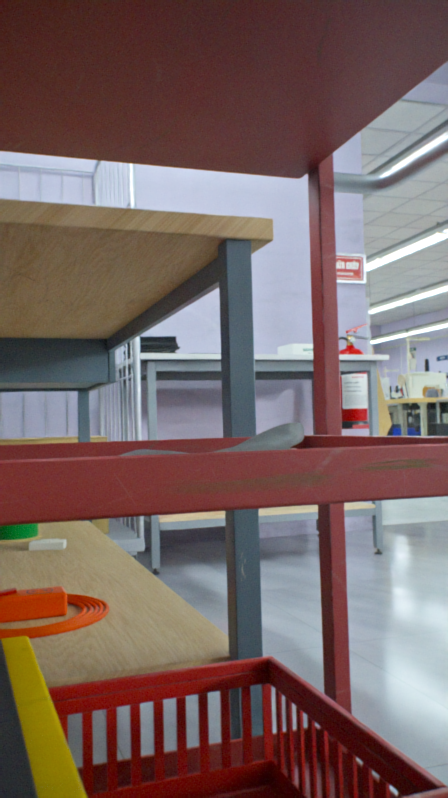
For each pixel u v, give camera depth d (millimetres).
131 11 502
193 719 1316
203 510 362
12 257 988
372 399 2912
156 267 1070
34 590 1153
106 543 1841
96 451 759
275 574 2555
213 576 2549
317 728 822
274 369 2784
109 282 1171
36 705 229
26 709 226
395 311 18539
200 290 1094
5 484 332
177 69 583
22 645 293
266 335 3444
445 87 3865
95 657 928
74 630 1055
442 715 1309
